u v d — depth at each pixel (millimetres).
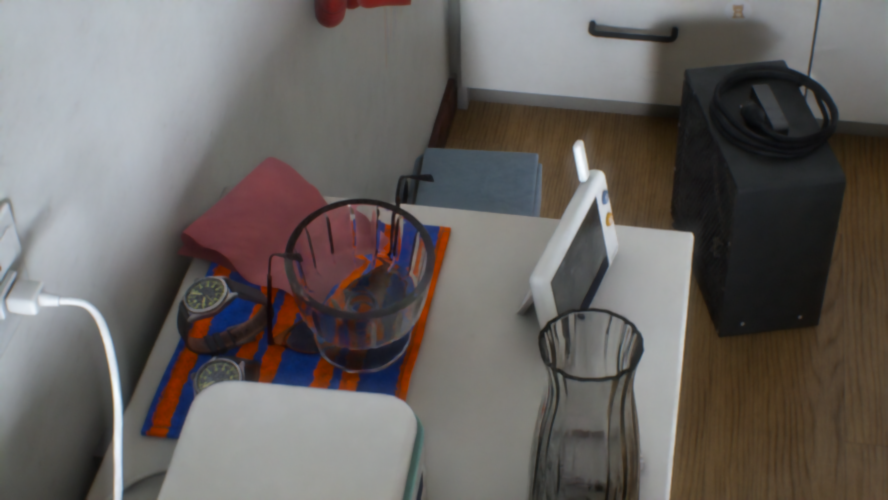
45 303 1011
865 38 2607
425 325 1305
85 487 1231
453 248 1377
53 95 1093
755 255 2311
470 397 1243
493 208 2134
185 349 1284
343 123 2014
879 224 2612
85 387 1210
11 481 1087
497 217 1408
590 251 1293
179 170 1382
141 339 1327
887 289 2494
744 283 2346
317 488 1042
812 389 2334
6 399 1065
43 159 1087
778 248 2308
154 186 1321
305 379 1256
